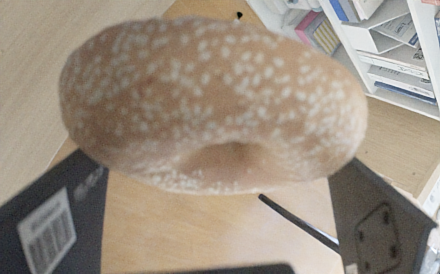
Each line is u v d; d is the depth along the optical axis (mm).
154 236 1018
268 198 1370
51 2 122
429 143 1120
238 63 54
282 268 57
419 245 76
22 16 114
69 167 61
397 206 83
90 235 73
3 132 127
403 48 910
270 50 58
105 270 894
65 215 59
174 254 1120
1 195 135
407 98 1088
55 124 148
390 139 1168
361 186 102
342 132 79
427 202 1145
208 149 93
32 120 137
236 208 1311
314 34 1128
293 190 1578
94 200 76
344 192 114
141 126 53
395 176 1109
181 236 1120
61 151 671
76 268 63
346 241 115
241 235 1398
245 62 55
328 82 69
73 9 132
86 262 69
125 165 69
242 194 1309
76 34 139
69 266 60
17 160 137
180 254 1145
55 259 53
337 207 121
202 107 55
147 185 928
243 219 1371
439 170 1111
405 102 1084
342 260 119
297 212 1676
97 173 79
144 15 164
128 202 890
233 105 57
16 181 140
